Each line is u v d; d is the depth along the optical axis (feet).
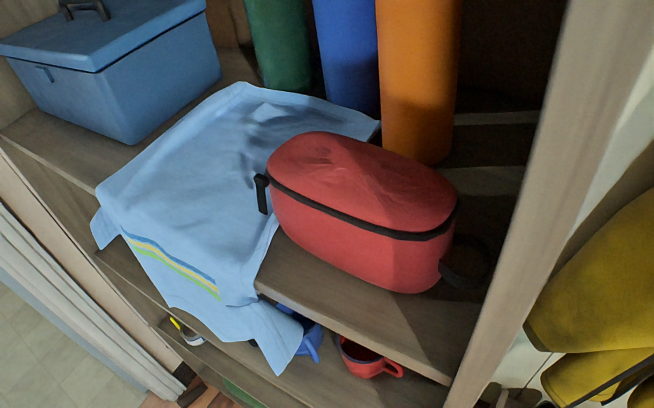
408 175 0.839
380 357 1.795
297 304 0.988
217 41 2.260
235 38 2.163
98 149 1.657
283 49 1.506
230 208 1.222
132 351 3.745
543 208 0.347
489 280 0.948
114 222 1.502
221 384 4.440
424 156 1.224
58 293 2.868
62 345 5.331
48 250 2.744
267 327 1.112
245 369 3.317
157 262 1.427
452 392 0.748
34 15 1.990
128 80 1.471
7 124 2.062
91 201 2.733
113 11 1.721
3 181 2.316
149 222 1.262
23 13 1.942
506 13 1.300
